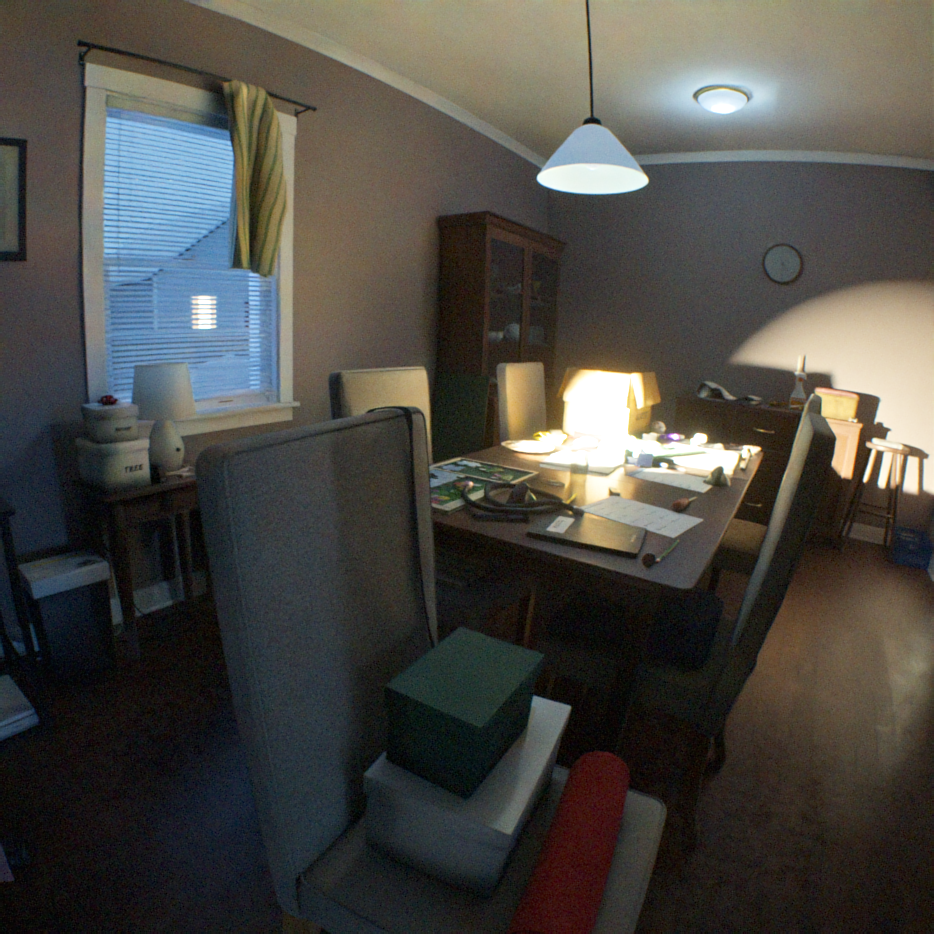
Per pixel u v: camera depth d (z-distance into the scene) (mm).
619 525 1263
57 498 2024
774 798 1251
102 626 1893
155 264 2190
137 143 1952
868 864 943
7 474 1863
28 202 1703
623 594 1107
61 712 1679
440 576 1635
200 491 608
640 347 4185
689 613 1206
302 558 683
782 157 3073
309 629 698
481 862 640
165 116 1989
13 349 1793
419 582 927
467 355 3448
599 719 1697
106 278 2051
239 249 2323
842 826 1089
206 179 2225
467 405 3431
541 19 2073
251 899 1082
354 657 790
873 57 1576
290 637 670
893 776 1203
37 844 1155
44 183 1725
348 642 776
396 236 3134
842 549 3016
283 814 682
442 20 2178
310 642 701
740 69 2134
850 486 3238
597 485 1655
